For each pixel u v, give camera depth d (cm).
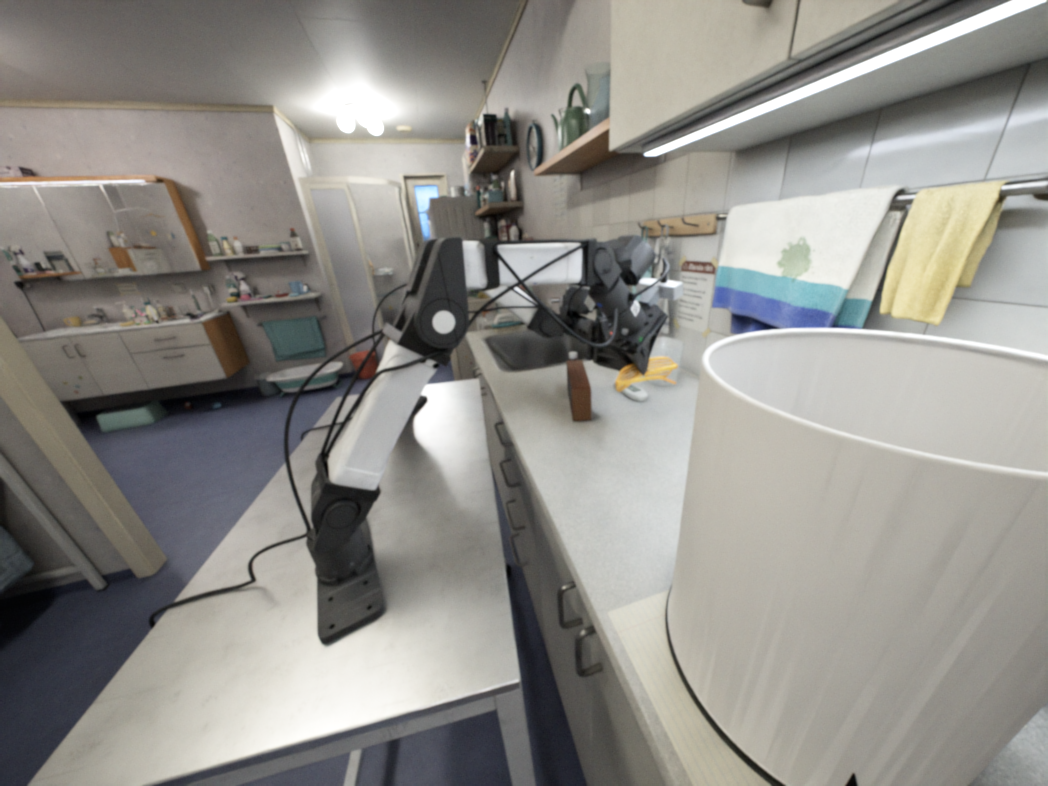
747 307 74.7
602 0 118.6
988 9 26.2
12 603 147.7
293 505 61.0
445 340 41.0
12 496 134.2
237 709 33.9
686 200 96.4
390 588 45.0
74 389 286.1
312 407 322.4
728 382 36.0
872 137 55.6
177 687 36.0
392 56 230.7
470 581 45.2
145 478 232.5
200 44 204.0
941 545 16.2
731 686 28.3
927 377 30.9
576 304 78.6
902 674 19.5
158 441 279.8
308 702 34.1
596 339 74.5
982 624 16.9
